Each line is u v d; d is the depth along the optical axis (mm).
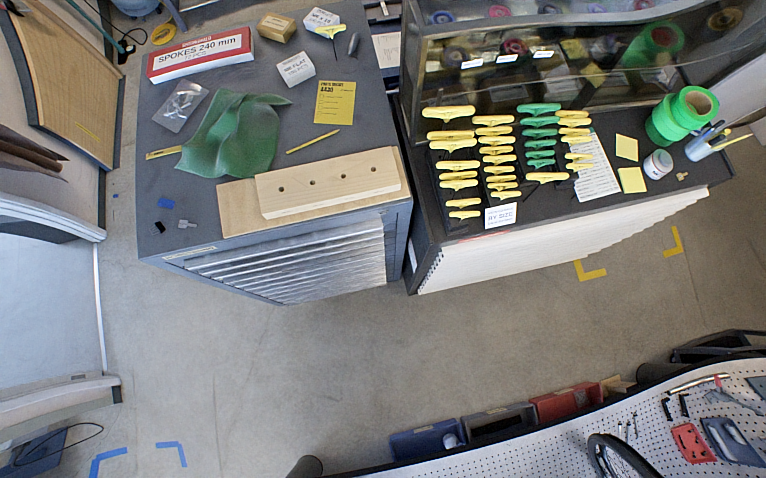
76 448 2252
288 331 2455
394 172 1019
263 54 1172
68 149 2291
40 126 2087
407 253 1793
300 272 1493
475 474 1505
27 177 1985
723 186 2728
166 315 2470
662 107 1043
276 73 1154
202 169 1069
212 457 2258
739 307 2498
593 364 2415
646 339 2450
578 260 2576
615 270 2563
